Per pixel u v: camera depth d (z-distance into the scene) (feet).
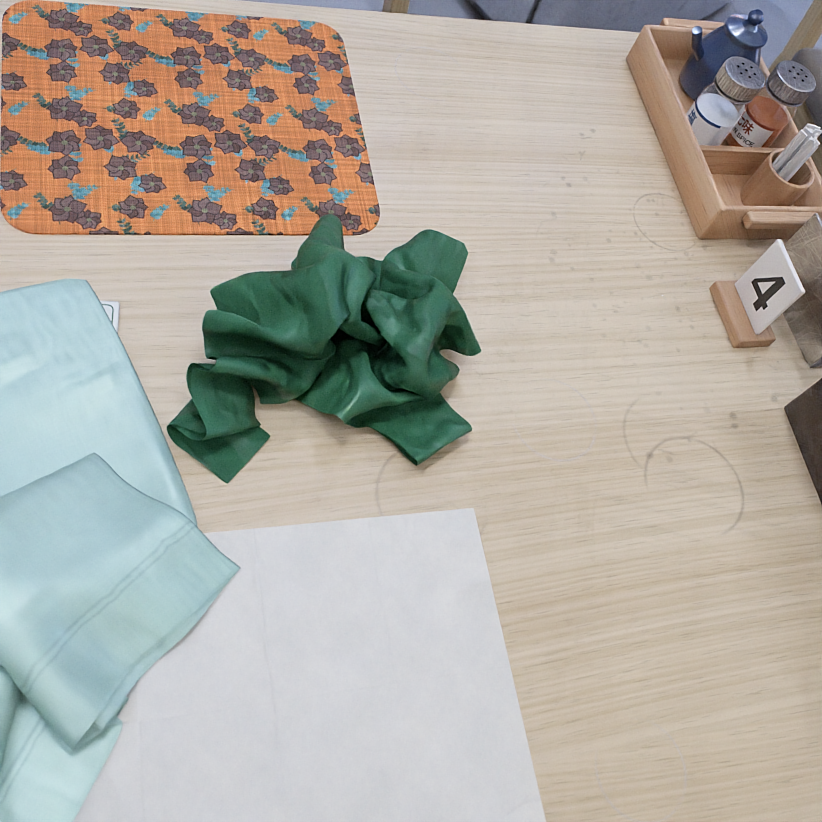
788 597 2.023
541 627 1.845
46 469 1.741
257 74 2.369
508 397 2.091
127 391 1.846
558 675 1.806
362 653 1.728
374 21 2.588
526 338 2.185
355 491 1.886
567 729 1.759
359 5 6.190
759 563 2.047
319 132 2.327
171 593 1.646
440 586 1.830
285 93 2.362
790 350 2.381
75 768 1.513
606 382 2.182
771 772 1.820
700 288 2.407
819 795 1.823
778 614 1.996
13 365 1.805
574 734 1.758
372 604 1.778
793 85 2.446
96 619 1.575
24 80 2.172
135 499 1.734
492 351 2.142
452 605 1.818
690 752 1.799
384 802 1.613
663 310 2.338
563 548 1.943
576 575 1.920
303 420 1.934
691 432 2.174
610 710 1.799
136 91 2.241
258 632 1.699
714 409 2.225
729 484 2.129
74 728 1.481
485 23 2.705
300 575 1.770
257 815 1.553
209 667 1.648
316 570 1.783
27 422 1.773
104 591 1.587
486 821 1.640
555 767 1.719
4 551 1.538
